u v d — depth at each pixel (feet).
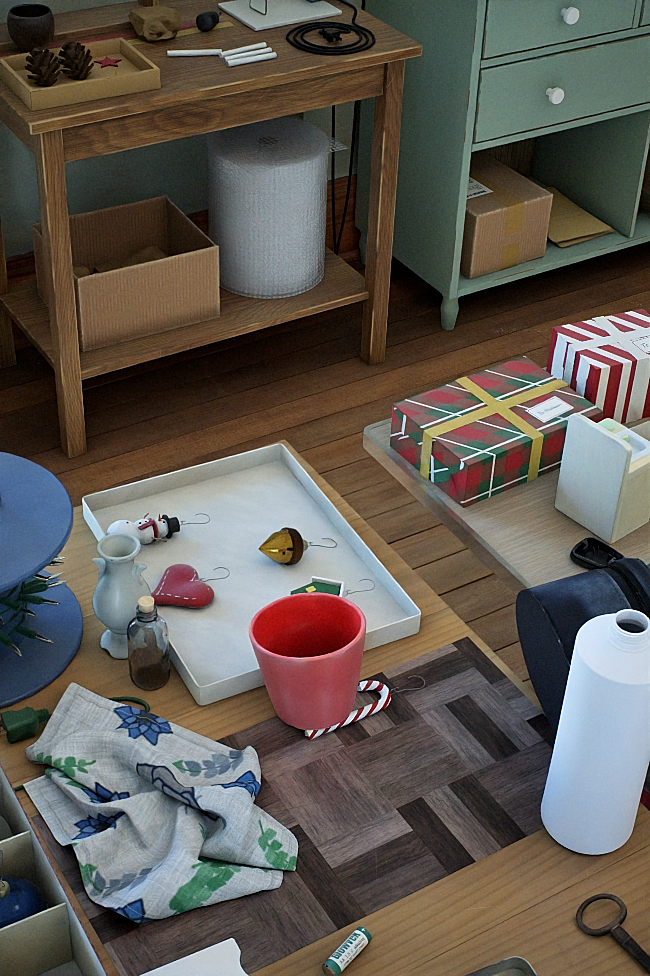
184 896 4.006
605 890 4.157
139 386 10.339
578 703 3.951
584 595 4.365
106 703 4.643
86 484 9.428
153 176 10.616
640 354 5.743
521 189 11.026
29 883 3.877
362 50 9.136
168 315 9.764
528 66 10.021
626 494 5.167
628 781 4.061
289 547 5.153
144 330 9.734
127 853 4.197
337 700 4.500
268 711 4.664
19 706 4.646
